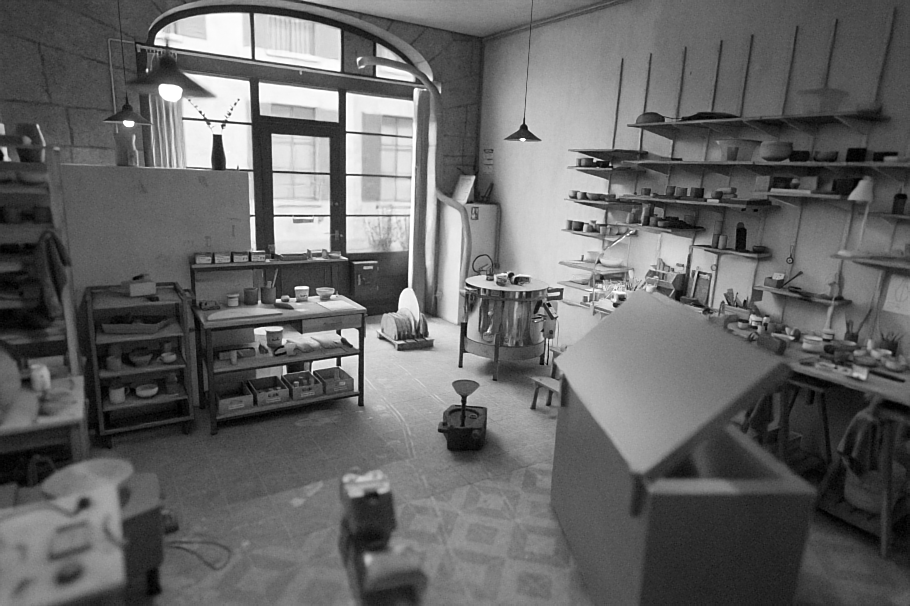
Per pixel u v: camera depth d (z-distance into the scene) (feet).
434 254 23.787
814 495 6.686
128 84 6.875
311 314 13.483
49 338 10.311
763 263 13.946
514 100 21.448
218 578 8.488
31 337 10.188
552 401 15.707
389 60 21.046
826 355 11.579
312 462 11.896
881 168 10.780
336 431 13.333
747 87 13.925
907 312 11.547
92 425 13.095
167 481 10.964
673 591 6.822
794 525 6.759
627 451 6.886
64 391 9.744
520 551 9.398
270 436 12.943
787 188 12.756
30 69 15.605
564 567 9.067
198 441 12.567
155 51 17.827
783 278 13.572
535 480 11.600
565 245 19.765
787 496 6.657
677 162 14.051
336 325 13.931
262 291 14.196
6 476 10.072
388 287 24.092
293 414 14.133
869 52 11.746
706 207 14.225
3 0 15.033
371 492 7.683
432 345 20.184
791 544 6.817
